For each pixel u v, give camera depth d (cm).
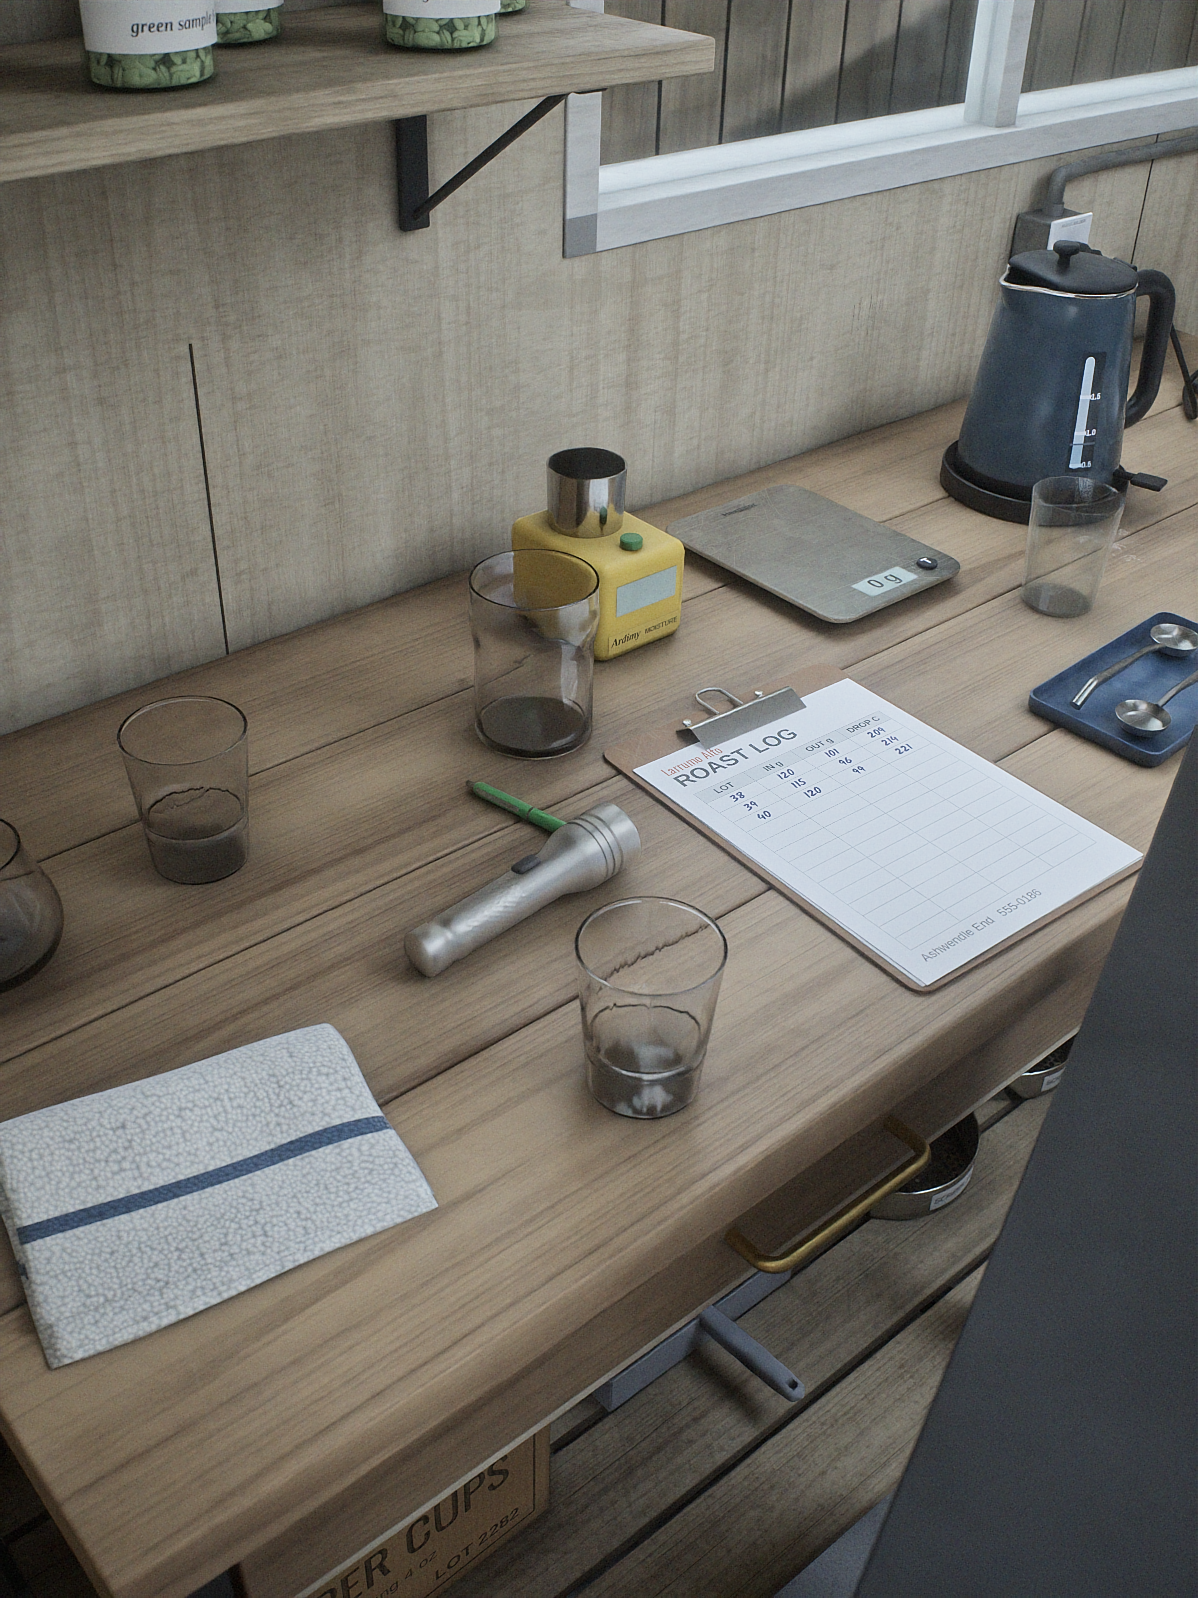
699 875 102.1
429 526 131.7
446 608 130.3
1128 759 114.5
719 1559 134.0
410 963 94.4
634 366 138.5
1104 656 125.9
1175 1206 59.4
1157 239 184.9
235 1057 84.4
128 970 93.1
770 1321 154.3
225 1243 76.3
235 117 79.1
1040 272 139.2
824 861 102.9
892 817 107.1
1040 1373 53.3
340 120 83.1
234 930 96.4
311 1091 83.0
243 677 120.6
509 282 125.1
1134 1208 59.3
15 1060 86.8
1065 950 97.3
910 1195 162.3
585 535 122.3
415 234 117.2
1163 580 138.1
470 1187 80.5
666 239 133.9
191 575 118.4
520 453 134.5
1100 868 103.0
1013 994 95.0
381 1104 85.3
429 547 132.7
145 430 110.1
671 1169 81.8
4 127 73.5
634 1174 81.5
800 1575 155.0
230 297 109.6
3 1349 71.7
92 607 114.0
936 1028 90.9
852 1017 91.5
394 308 119.1
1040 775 112.5
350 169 111.0
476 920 93.3
